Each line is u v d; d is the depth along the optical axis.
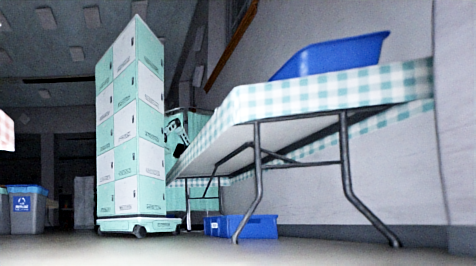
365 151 1.159
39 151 10.057
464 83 0.748
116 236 1.671
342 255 0.679
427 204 0.967
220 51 3.138
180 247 0.843
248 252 0.708
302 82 0.872
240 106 0.884
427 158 0.968
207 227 1.710
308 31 1.514
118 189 1.575
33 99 6.054
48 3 3.645
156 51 1.663
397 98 0.839
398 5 1.091
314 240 1.248
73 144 9.196
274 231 1.343
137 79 1.477
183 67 4.411
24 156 10.782
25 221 2.386
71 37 4.191
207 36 3.195
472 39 0.744
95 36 4.169
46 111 6.376
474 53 0.738
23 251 0.797
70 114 6.304
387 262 0.578
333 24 1.358
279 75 1.032
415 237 0.998
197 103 3.518
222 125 0.979
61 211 11.987
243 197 2.163
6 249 0.887
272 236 1.341
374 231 1.124
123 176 1.535
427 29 0.997
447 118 0.772
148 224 1.444
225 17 3.171
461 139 0.746
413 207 1.003
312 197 1.426
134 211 1.424
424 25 1.006
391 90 0.843
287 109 0.865
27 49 4.471
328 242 1.128
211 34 3.170
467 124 0.738
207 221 1.707
